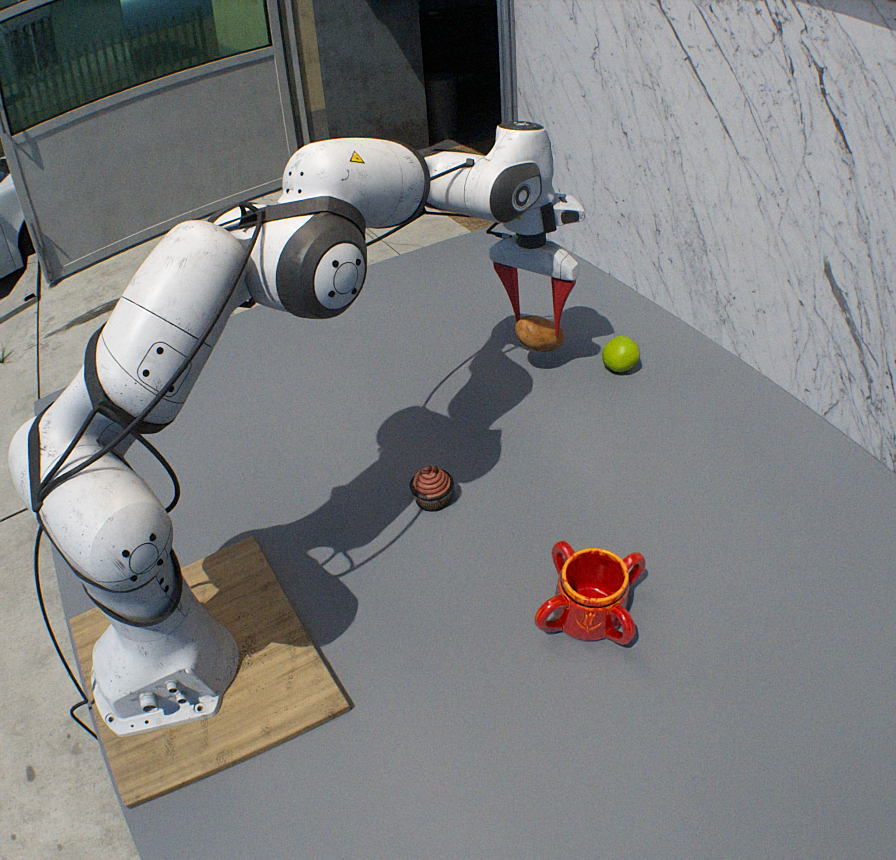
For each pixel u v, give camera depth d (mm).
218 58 3239
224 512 1056
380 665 845
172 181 3514
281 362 1351
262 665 830
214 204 3760
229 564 957
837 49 775
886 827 584
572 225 1579
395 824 680
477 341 1362
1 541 1949
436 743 759
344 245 641
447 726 775
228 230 665
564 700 791
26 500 582
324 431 1187
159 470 1136
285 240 634
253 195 3887
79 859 1178
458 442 1148
